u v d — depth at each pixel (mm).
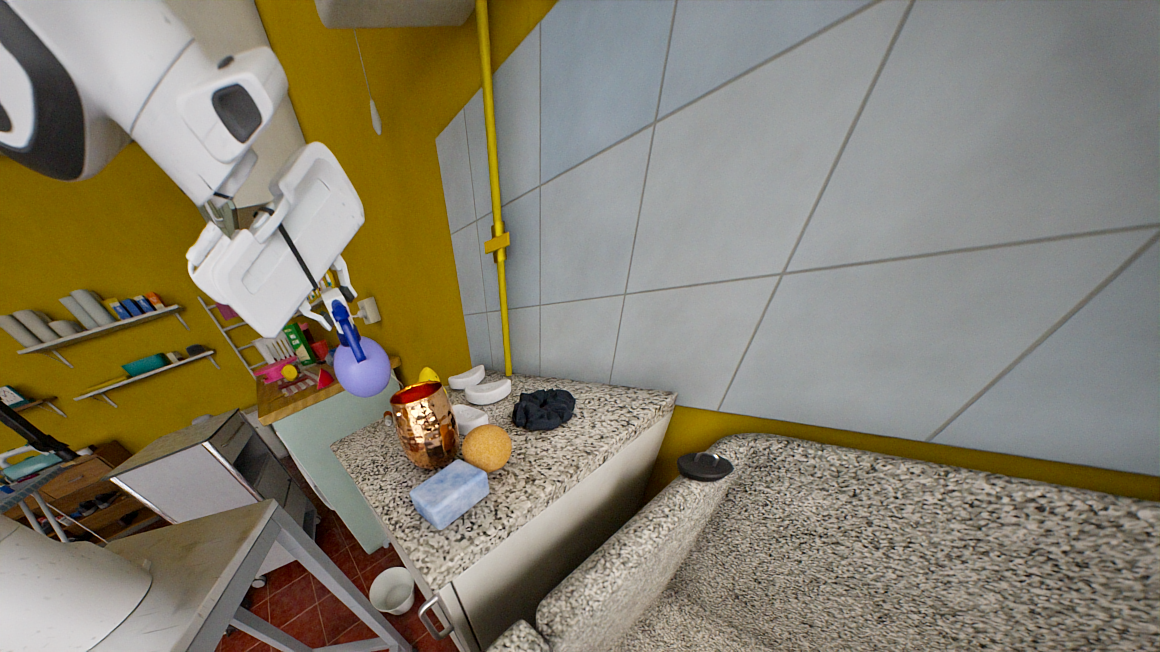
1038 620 223
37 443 1283
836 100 199
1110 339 171
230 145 207
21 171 1720
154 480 1047
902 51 176
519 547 326
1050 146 159
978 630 251
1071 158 157
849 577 304
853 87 193
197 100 188
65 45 166
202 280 265
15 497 1166
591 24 271
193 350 2374
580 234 372
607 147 307
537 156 365
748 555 378
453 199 505
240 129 201
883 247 213
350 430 1123
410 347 979
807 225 234
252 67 183
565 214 374
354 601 675
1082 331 176
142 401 2472
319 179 273
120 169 1898
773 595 379
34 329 1873
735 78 226
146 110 187
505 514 289
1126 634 197
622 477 407
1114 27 138
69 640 302
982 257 188
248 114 195
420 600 1202
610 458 353
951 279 199
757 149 234
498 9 326
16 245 1821
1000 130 167
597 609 238
